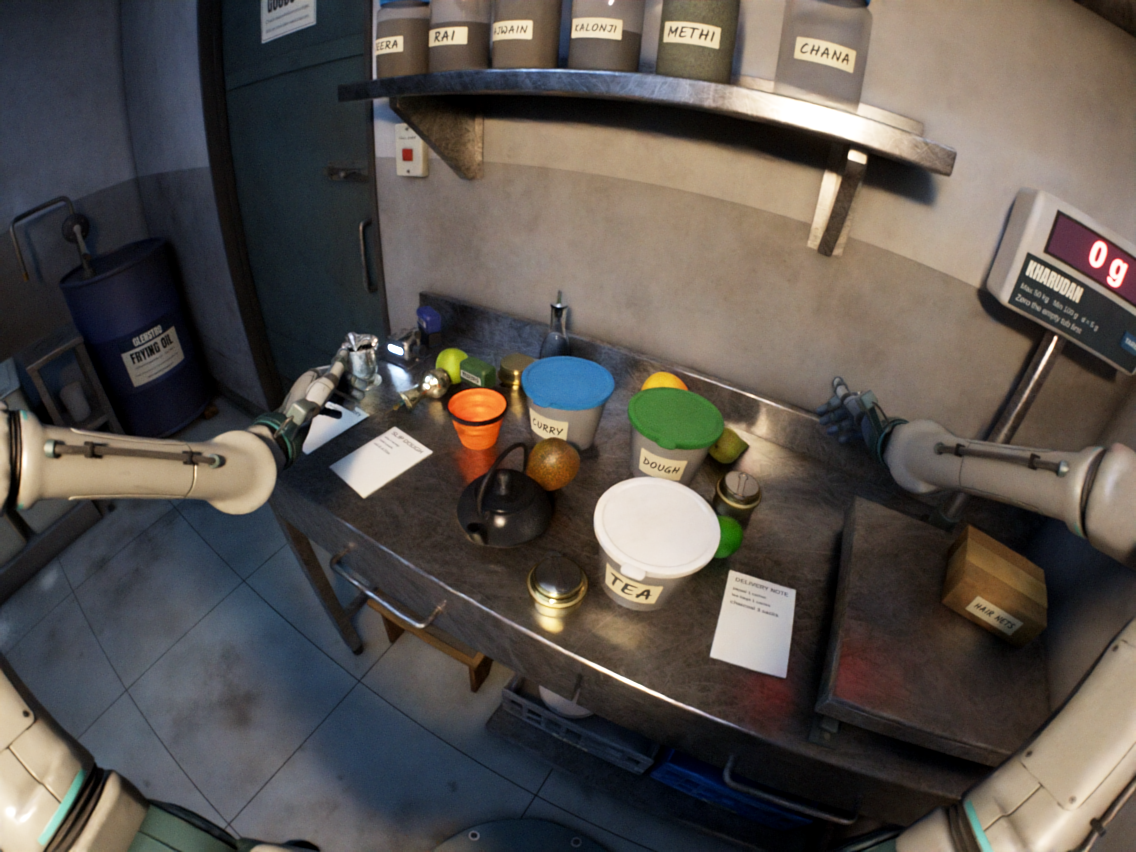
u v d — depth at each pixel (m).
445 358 0.894
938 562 0.551
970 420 0.644
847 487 0.765
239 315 1.700
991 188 0.453
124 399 1.698
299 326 1.640
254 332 1.760
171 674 1.111
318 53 0.928
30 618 1.076
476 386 0.857
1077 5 0.204
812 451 0.818
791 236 0.667
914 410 0.698
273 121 1.144
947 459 0.362
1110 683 0.115
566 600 0.537
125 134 1.481
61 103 1.090
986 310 0.547
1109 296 0.307
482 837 0.891
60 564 1.300
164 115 1.283
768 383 0.826
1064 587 0.490
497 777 1.056
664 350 0.900
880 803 0.436
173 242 1.736
